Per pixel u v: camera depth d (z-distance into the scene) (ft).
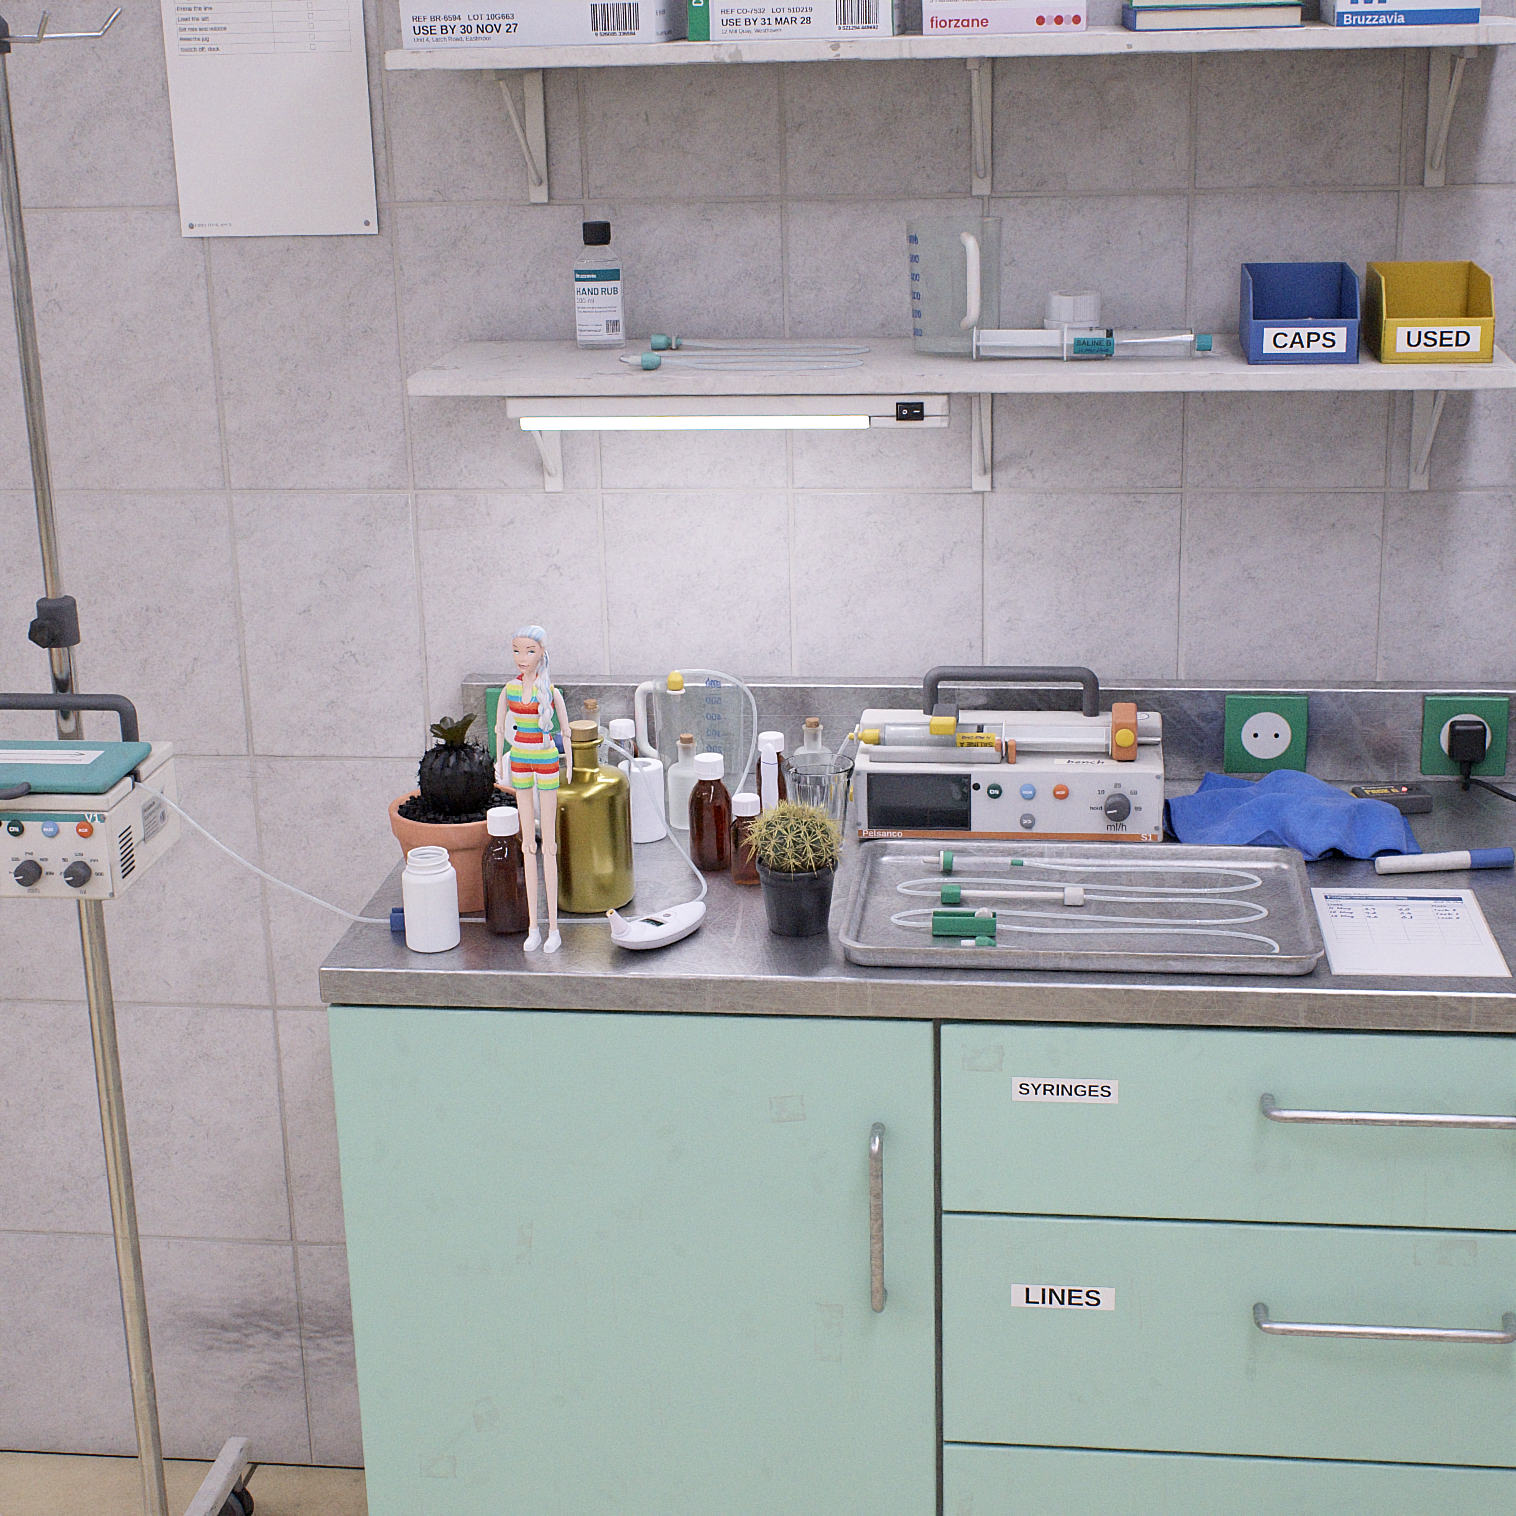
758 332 8.582
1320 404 8.415
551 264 8.602
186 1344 10.058
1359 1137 7.068
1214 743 8.687
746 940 7.413
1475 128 8.097
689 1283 7.473
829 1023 7.170
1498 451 8.387
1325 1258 7.190
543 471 8.820
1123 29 7.687
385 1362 7.685
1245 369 7.651
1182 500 8.573
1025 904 7.604
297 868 9.386
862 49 7.472
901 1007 7.114
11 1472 10.165
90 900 8.139
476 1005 7.281
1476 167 8.132
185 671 9.211
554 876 7.343
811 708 8.833
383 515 8.941
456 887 7.401
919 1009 7.109
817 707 8.829
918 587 8.772
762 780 7.870
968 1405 7.475
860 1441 7.557
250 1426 10.133
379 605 9.042
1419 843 8.052
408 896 7.353
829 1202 7.336
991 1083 7.162
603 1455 7.684
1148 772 8.014
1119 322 8.419
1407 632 8.602
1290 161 8.199
